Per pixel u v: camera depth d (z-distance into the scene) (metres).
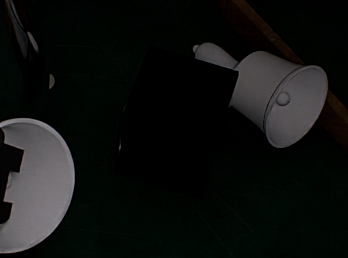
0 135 0.445
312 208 0.852
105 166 0.854
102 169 0.852
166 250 0.813
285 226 0.838
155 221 0.827
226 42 0.952
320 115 0.898
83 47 0.928
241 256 0.817
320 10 0.990
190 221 0.831
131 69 0.919
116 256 0.804
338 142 0.892
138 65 0.923
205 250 0.817
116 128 0.878
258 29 0.924
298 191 0.861
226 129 0.891
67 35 0.935
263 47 0.929
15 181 0.614
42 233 0.582
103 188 0.841
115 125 0.880
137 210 0.832
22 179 0.610
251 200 0.850
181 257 0.810
